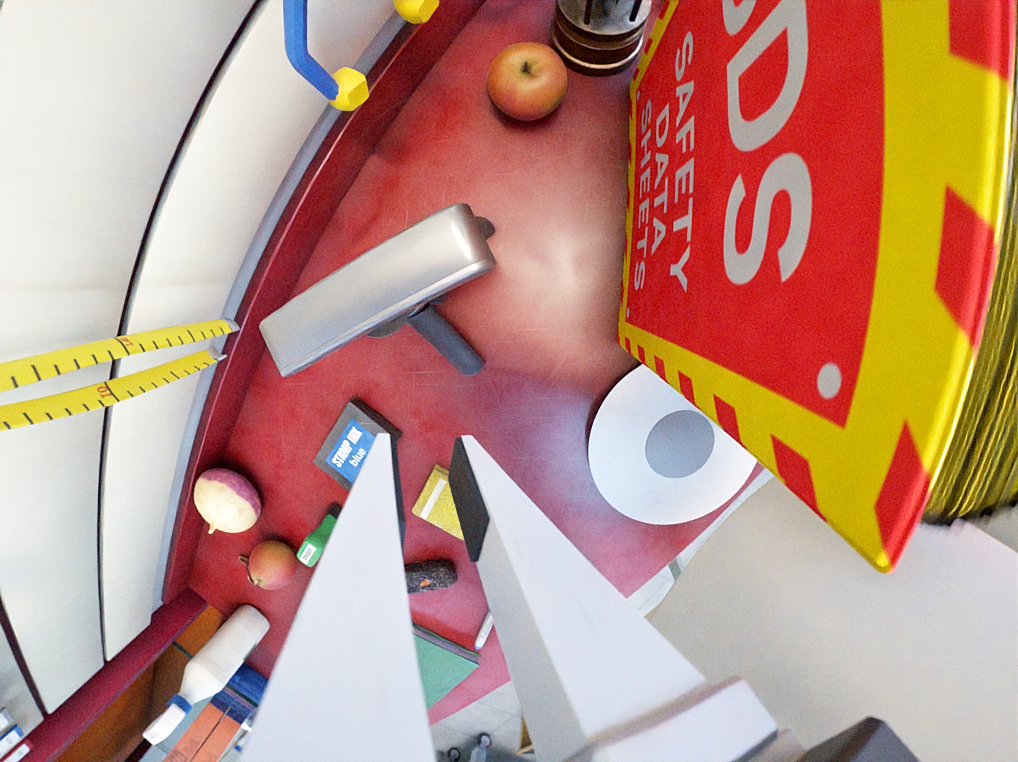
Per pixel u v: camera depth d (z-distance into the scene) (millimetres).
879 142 53
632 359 350
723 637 94
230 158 191
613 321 344
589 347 353
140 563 345
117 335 195
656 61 204
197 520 461
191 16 110
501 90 257
